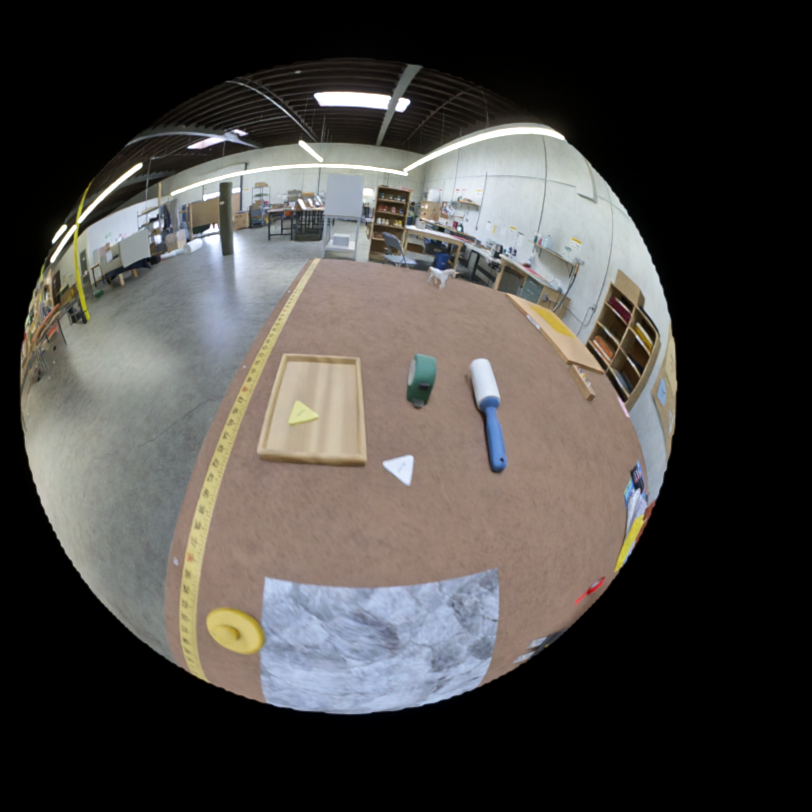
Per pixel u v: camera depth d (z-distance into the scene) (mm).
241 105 2088
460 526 268
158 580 594
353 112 3655
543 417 426
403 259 2751
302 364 465
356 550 245
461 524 270
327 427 366
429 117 3064
